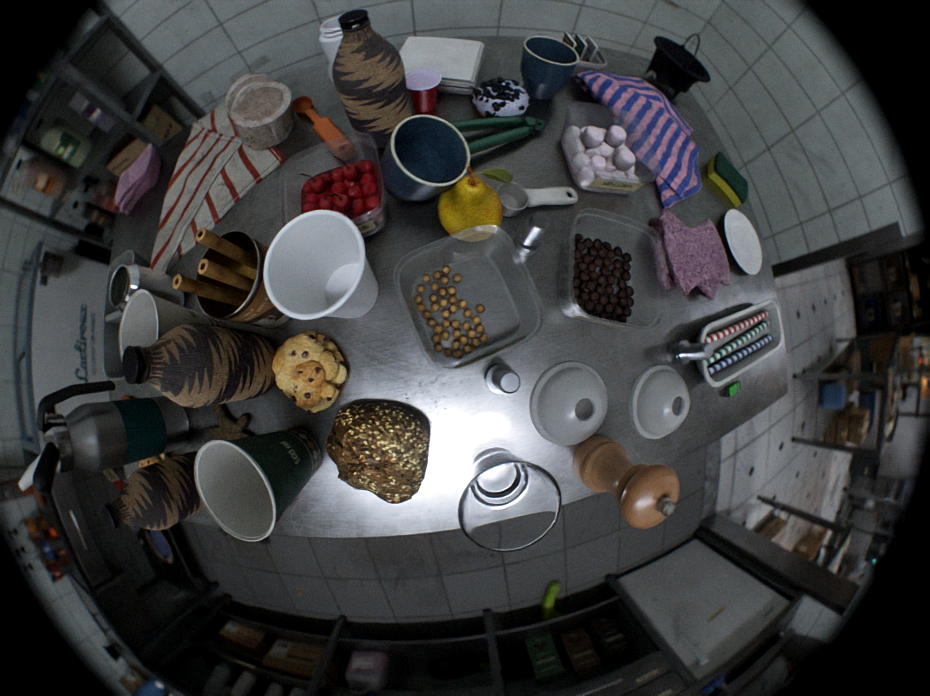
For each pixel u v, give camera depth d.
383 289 0.325
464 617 1.102
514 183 0.309
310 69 0.356
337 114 0.345
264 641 0.855
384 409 0.296
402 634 1.090
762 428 1.157
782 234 0.578
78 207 0.617
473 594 1.115
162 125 0.533
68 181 0.347
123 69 0.264
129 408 0.215
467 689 0.882
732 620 0.428
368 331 0.322
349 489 0.309
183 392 0.179
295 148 0.341
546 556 1.130
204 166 0.340
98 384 0.169
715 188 0.339
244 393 0.257
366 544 1.138
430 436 0.314
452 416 0.316
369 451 0.271
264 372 0.282
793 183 0.449
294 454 0.247
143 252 0.334
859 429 0.681
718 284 0.304
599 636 0.781
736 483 1.135
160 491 0.194
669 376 0.290
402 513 0.307
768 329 0.315
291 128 0.338
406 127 0.237
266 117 0.279
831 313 1.212
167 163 0.347
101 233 0.807
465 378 0.318
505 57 0.355
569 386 0.283
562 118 0.344
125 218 0.341
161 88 0.461
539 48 0.287
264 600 1.095
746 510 1.115
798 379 1.175
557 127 0.342
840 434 0.899
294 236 0.230
